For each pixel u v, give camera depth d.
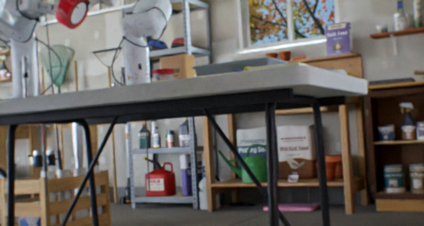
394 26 4.323
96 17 5.751
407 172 4.164
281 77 1.293
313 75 1.318
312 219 3.798
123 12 5.067
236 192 4.871
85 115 1.653
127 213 4.690
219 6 5.061
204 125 4.512
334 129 4.549
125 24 2.234
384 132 4.032
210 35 5.105
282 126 4.544
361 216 3.808
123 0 5.503
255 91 1.389
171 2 4.822
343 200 4.509
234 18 4.988
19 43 2.275
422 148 4.113
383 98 4.249
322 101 1.791
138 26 2.210
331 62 4.540
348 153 3.959
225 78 1.363
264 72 1.314
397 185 4.002
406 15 4.186
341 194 4.517
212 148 4.550
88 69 5.800
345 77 1.558
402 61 4.294
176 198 4.794
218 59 5.065
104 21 5.700
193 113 2.022
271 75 1.305
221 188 4.659
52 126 6.015
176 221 4.064
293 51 4.720
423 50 4.221
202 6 5.002
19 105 1.703
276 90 1.362
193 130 4.720
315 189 4.622
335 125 4.545
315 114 1.752
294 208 4.240
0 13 2.110
